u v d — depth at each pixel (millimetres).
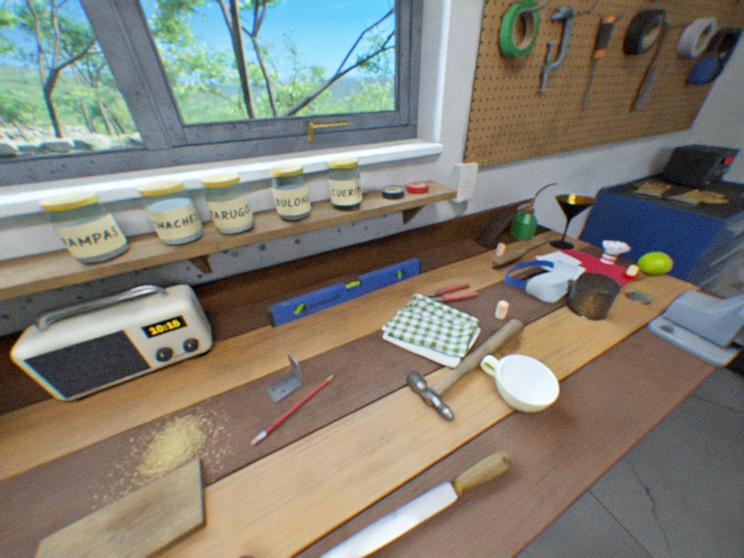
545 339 627
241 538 362
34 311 570
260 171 617
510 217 978
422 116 853
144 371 555
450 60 719
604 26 843
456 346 583
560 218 1333
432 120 818
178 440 466
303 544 355
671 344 606
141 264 506
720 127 1469
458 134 839
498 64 764
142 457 446
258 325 691
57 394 497
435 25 712
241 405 515
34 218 505
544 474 411
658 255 791
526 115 898
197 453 448
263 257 741
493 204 1063
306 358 604
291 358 530
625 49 946
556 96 918
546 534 1001
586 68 920
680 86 1227
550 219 1297
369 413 496
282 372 573
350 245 840
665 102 1233
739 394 1420
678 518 1027
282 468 427
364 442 455
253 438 465
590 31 855
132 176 586
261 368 583
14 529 375
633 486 1112
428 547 350
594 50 899
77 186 532
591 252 940
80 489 412
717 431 1275
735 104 1407
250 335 663
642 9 910
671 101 1251
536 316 690
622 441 446
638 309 701
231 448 453
